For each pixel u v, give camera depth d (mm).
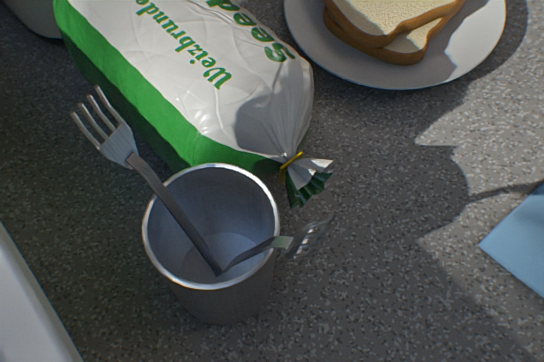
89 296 397
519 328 384
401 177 444
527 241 396
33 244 418
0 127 471
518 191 436
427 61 491
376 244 415
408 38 485
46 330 247
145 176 300
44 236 421
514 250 397
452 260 408
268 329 384
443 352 376
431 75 475
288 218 426
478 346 378
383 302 393
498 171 445
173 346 379
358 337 381
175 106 349
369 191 437
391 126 469
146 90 363
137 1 371
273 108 347
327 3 505
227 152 348
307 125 397
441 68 480
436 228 421
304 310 390
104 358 376
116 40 371
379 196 435
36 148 461
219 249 409
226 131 338
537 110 474
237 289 305
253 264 402
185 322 387
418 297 394
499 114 473
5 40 520
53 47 516
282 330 383
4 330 247
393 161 451
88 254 413
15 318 249
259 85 339
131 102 390
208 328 385
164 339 381
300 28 504
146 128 398
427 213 427
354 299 394
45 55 511
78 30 397
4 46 516
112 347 380
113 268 408
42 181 445
